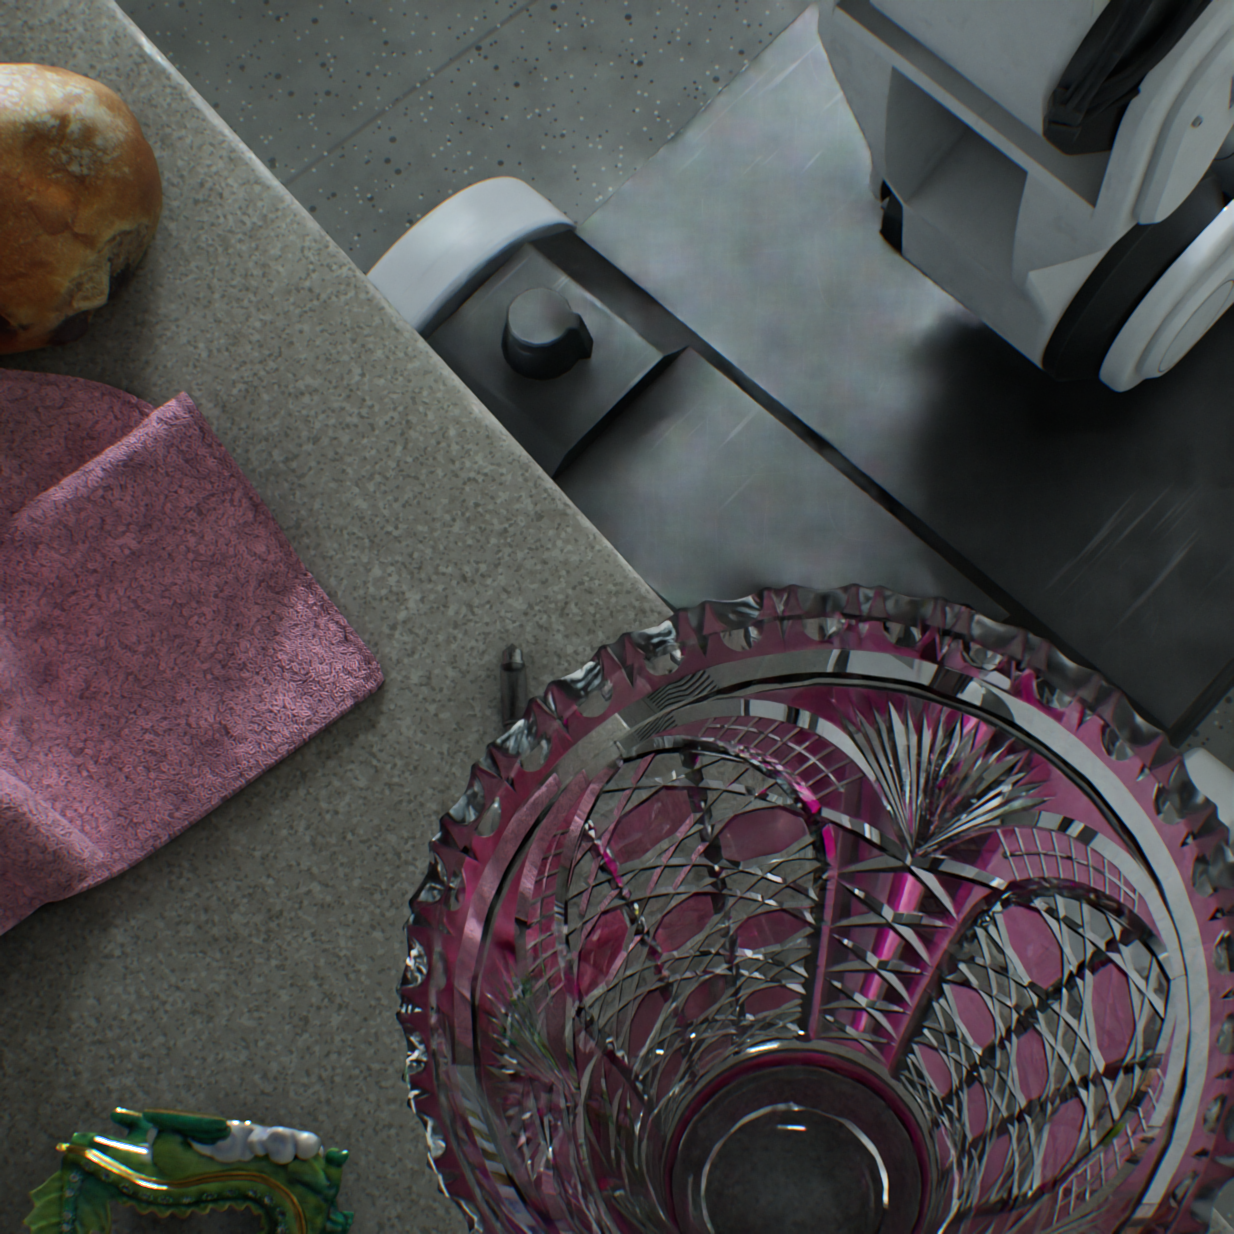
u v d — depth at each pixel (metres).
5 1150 0.982
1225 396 1.843
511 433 1.808
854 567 1.790
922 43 1.439
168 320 1.071
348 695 1.023
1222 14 1.346
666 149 1.901
